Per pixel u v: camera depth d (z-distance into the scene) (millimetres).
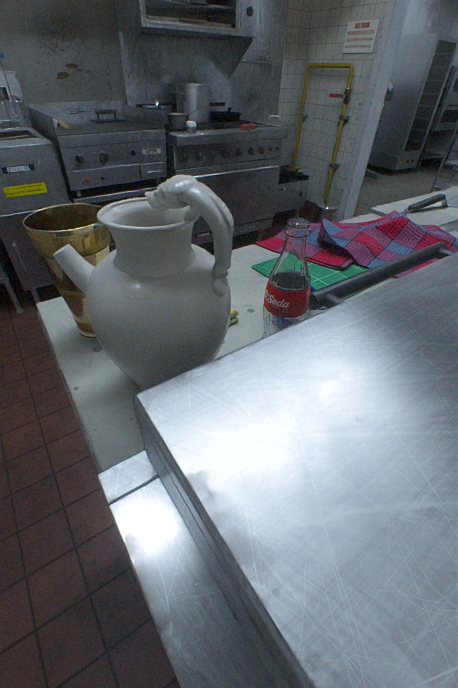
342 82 2655
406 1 2180
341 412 212
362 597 136
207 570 207
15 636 849
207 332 279
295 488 172
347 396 223
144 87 2262
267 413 210
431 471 181
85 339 434
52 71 1982
